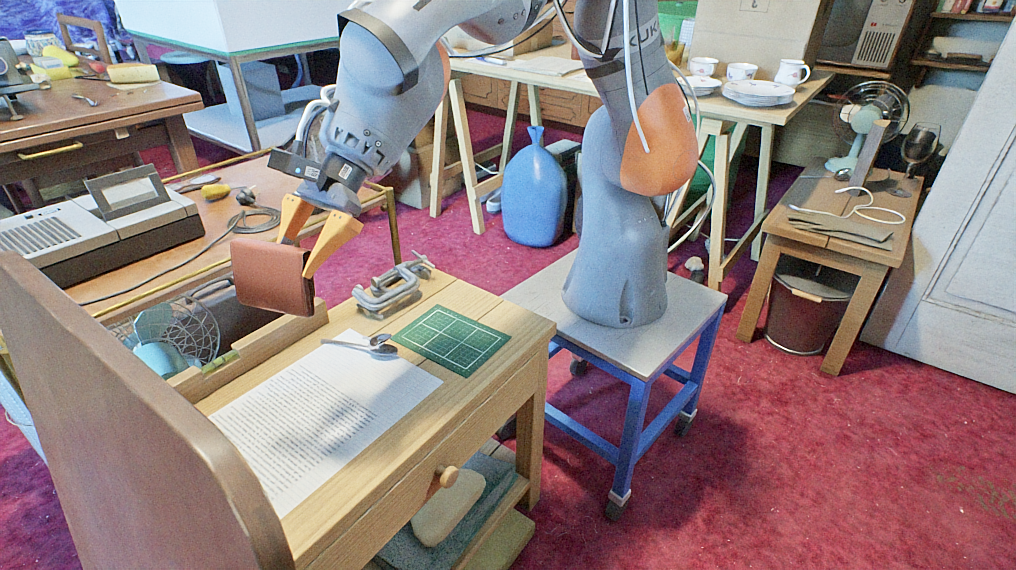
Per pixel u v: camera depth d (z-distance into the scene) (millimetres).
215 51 2454
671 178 943
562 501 1314
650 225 1080
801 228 1552
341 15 598
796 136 2827
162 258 911
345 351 941
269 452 759
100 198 868
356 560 736
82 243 826
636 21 767
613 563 1187
